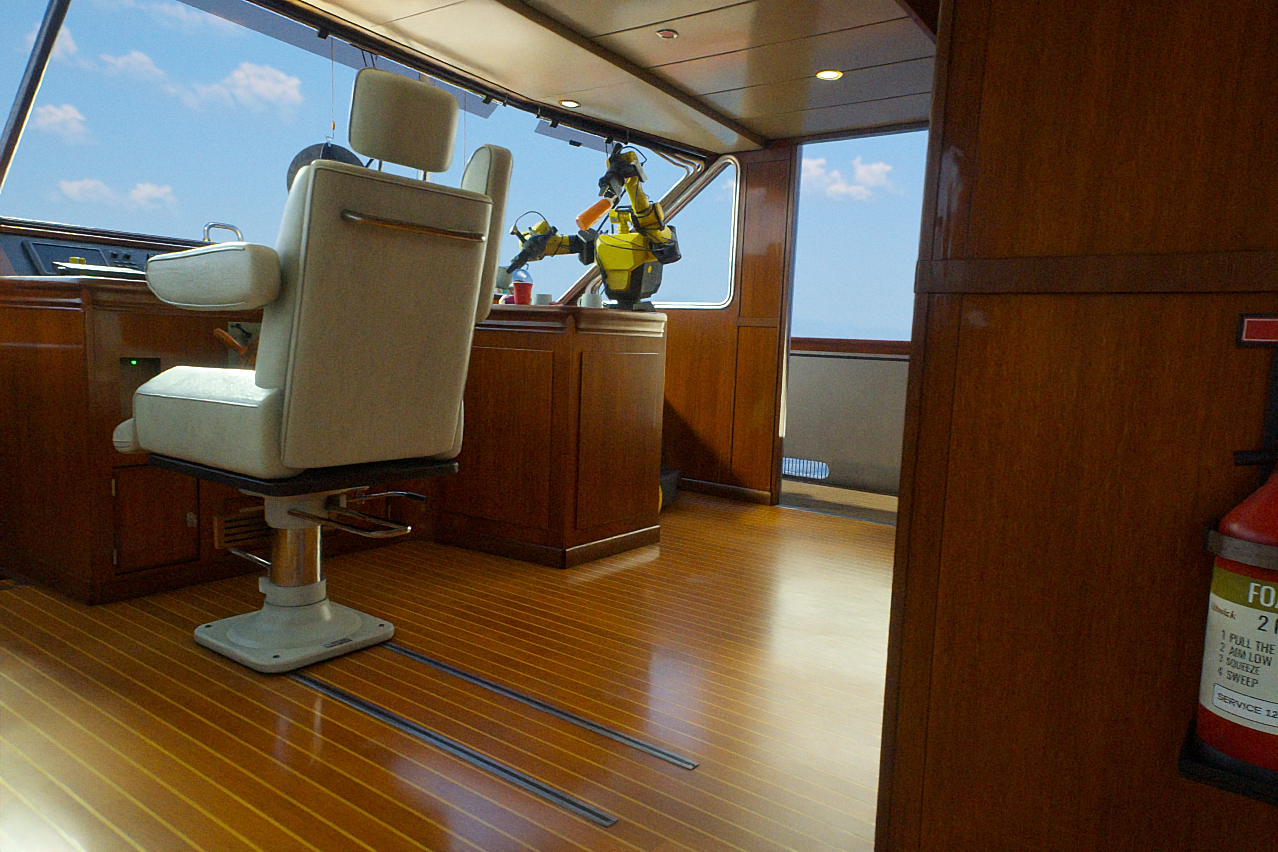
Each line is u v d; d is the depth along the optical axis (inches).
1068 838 43.70
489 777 64.73
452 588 110.78
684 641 94.95
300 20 119.17
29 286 102.78
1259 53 37.19
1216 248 38.42
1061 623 43.14
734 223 176.24
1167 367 39.76
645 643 93.83
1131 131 40.03
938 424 46.06
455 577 115.70
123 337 99.31
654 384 135.03
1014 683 44.67
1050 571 43.26
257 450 72.48
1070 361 42.09
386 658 86.84
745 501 178.57
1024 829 44.93
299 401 72.49
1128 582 41.27
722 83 140.83
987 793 45.90
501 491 126.70
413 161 74.62
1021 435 43.63
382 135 71.59
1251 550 34.16
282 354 72.42
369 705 75.83
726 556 132.76
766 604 109.52
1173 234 39.31
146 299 100.57
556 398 120.56
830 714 78.09
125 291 98.49
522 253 148.71
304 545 88.00
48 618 95.23
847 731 74.87
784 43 123.10
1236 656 34.99
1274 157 37.08
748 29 119.14
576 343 119.65
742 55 128.59
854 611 108.30
